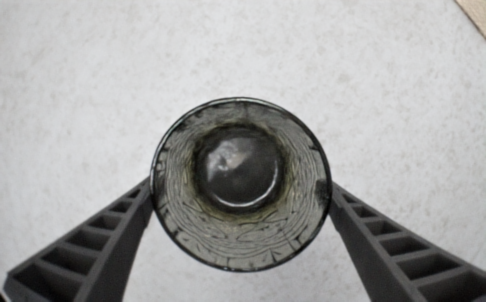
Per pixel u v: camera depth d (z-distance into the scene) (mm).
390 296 81
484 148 270
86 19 235
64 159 219
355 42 263
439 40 275
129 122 232
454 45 277
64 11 232
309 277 236
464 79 274
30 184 209
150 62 239
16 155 210
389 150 256
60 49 229
